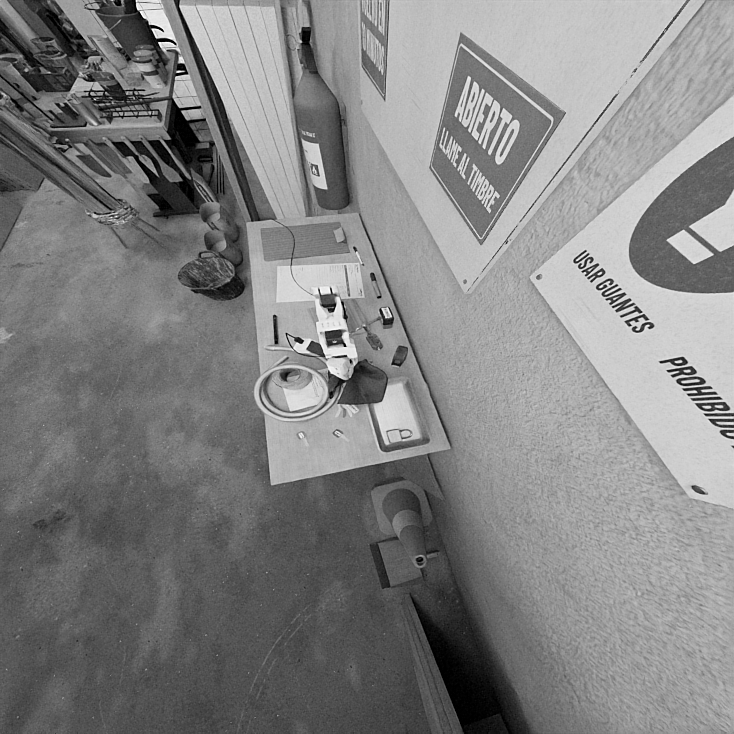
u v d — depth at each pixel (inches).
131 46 68.17
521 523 14.28
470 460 19.77
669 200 4.73
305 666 38.94
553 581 12.62
